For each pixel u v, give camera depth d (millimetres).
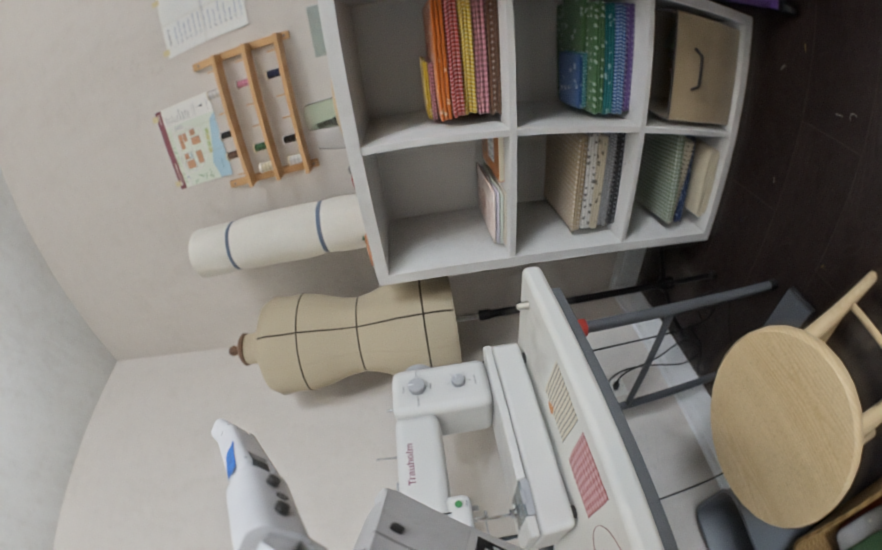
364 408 1186
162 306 1248
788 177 598
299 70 816
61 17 418
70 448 932
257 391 1261
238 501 75
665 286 1150
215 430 143
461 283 1389
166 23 612
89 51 555
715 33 568
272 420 1160
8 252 712
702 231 967
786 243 650
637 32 610
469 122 779
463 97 700
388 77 854
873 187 346
